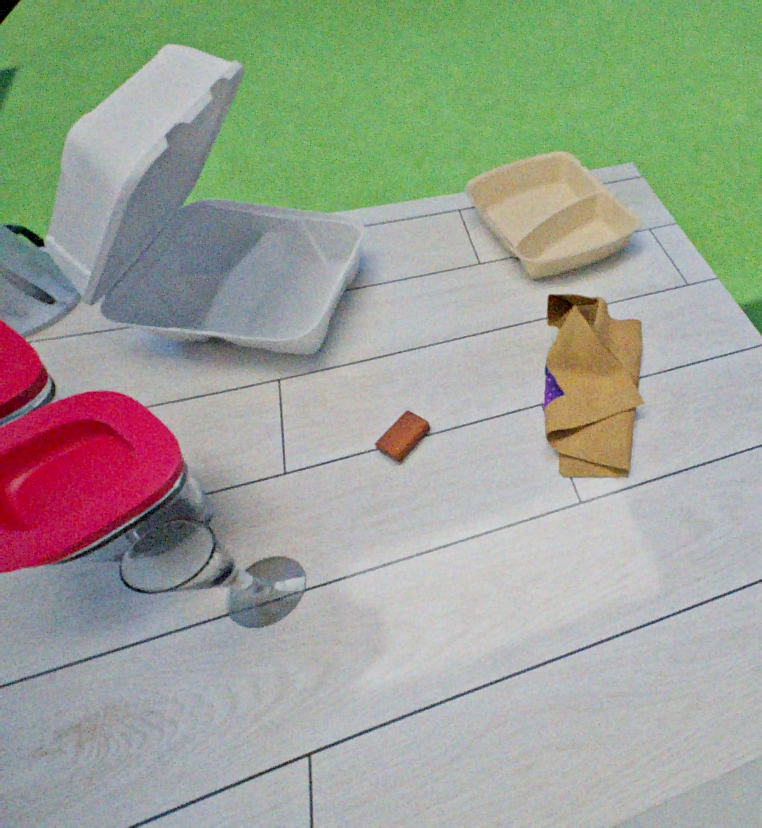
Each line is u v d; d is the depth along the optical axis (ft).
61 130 6.495
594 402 1.474
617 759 1.059
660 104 7.521
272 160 6.414
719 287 1.872
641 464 1.450
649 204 2.145
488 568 1.274
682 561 1.297
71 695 1.108
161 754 1.052
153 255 1.644
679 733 1.087
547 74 7.917
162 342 1.647
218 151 6.450
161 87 1.214
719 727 1.095
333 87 7.435
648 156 6.777
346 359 1.636
